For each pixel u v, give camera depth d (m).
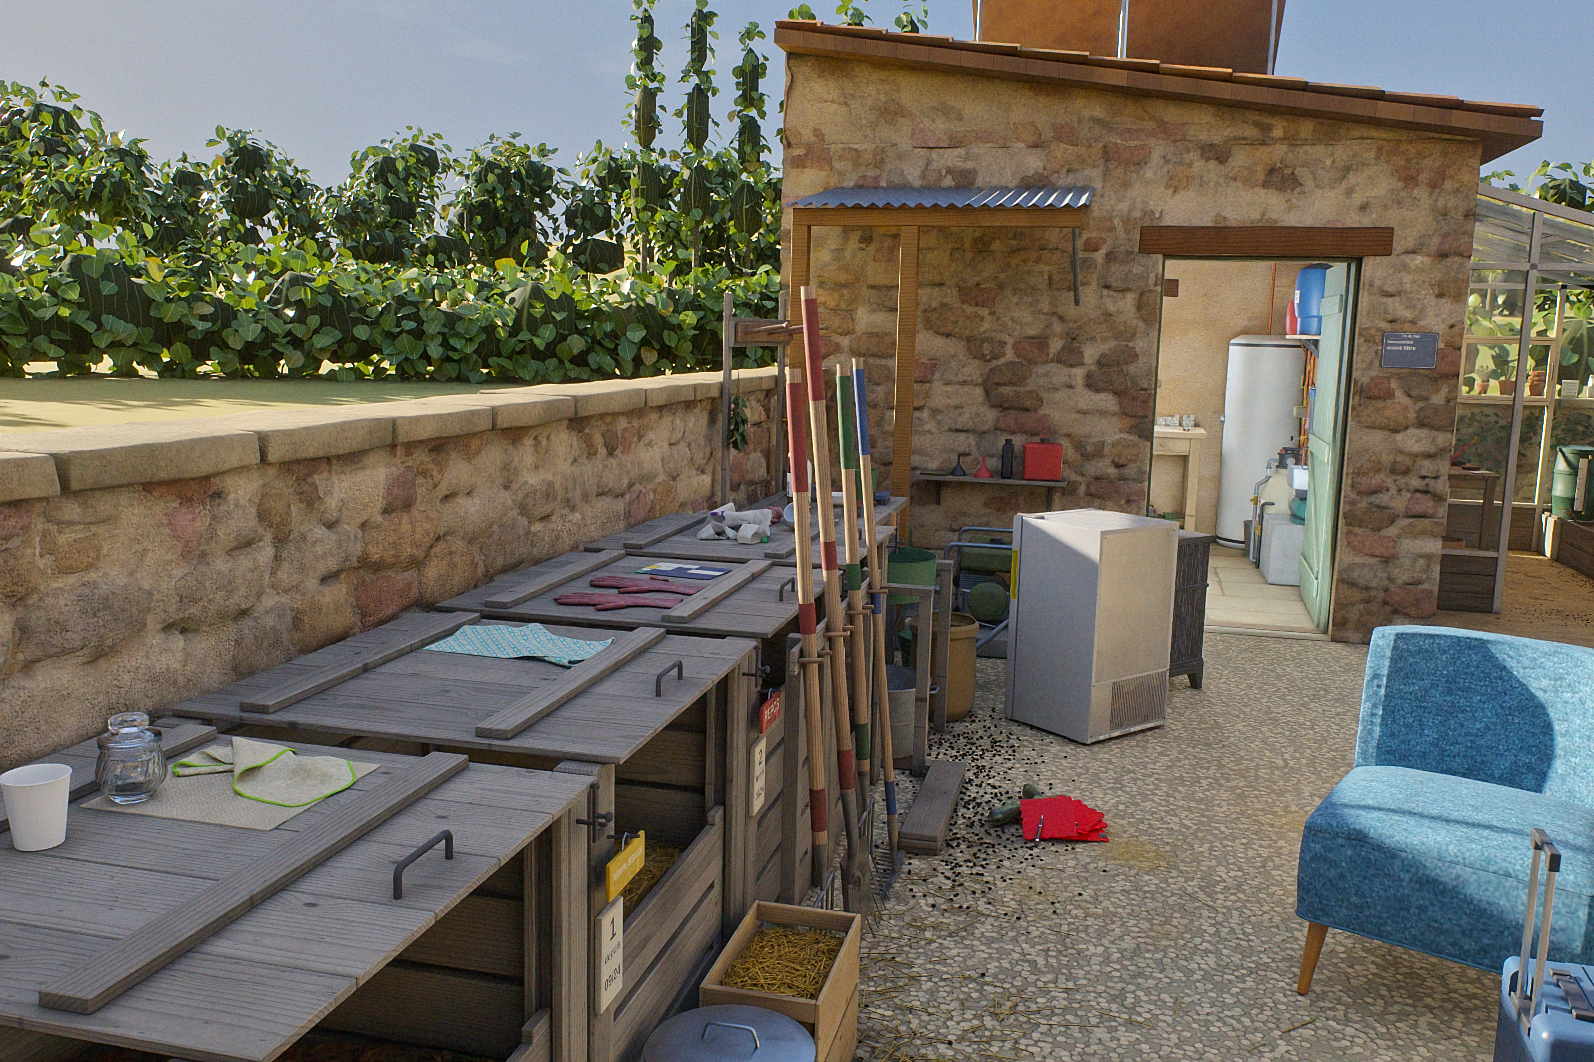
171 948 1.345
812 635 2.898
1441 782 3.236
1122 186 6.869
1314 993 3.186
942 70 6.984
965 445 7.264
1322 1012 3.093
